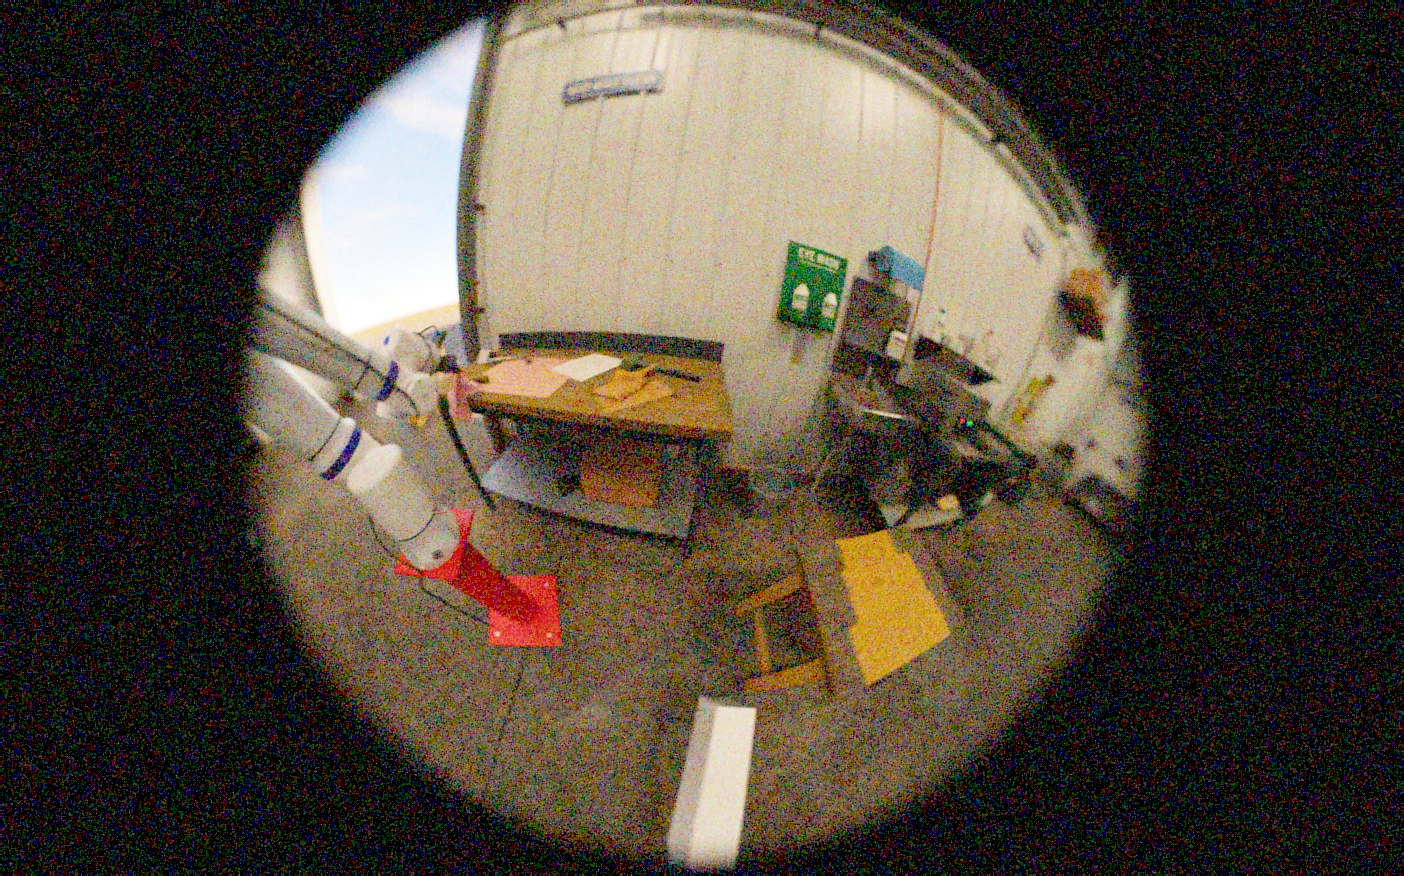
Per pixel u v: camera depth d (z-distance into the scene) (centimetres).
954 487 138.9
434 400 36.6
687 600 93.3
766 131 56.6
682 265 99.6
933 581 37.3
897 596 37.7
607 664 60.2
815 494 161.9
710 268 99.2
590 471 100.9
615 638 71.5
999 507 129.9
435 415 176.7
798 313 97.5
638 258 98.2
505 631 57.6
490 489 100.7
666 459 146.7
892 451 151.0
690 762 25.2
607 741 31.2
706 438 68.5
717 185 76.6
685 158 68.7
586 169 68.6
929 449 149.1
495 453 154.1
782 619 84.4
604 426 68.2
